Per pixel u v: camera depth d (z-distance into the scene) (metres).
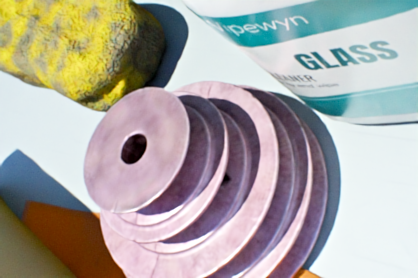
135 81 0.350
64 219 0.368
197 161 0.257
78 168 0.378
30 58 0.375
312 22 0.203
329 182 0.282
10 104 0.439
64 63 0.354
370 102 0.250
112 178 0.260
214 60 0.346
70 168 0.382
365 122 0.271
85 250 0.350
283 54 0.226
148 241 0.259
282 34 0.213
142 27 0.346
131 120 0.267
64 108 0.405
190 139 0.262
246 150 0.269
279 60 0.232
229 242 0.258
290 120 0.285
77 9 0.365
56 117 0.406
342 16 0.197
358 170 0.276
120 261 0.285
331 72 0.232
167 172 0.246
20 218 0.393
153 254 0.276
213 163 0.256
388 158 0.270
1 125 0.437
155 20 0.365
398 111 0.254
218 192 0.265
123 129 0.268
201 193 0.254
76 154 0.383
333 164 0.284
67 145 0.391
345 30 0.204
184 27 0.367
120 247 0.288
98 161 0.268
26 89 0.435
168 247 0.270
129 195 0.252
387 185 0.267
